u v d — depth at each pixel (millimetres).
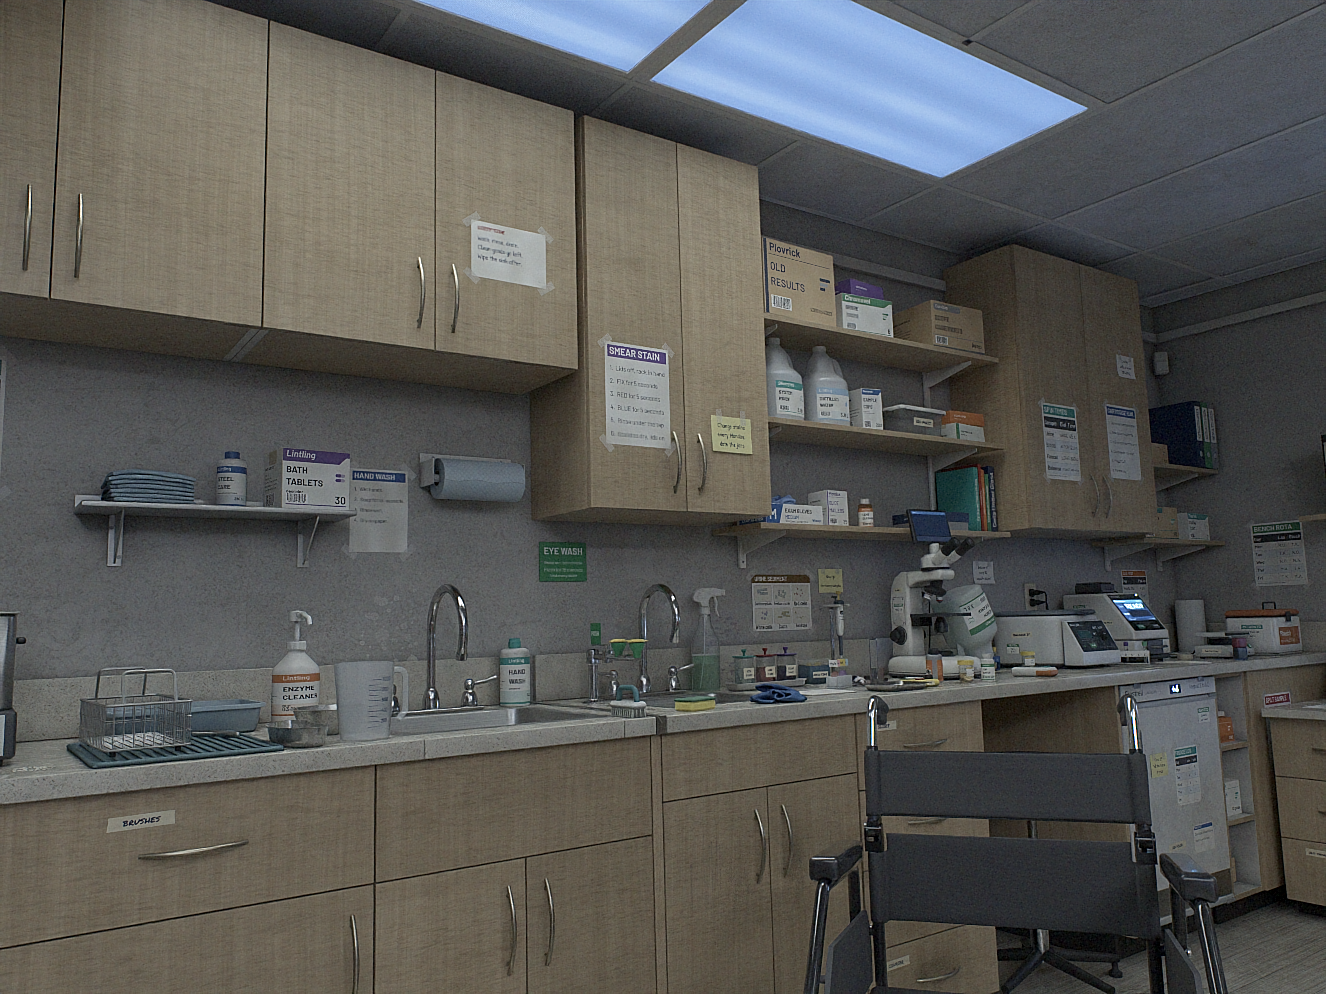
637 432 2647
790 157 3157
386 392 2611
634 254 2709
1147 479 4035
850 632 3456
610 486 2580
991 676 2991
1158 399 4780
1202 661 3734
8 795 1528
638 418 2654
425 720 2380
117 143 2010
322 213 2232
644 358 2687
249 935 1718
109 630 2191
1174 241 3969
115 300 1975
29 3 1949
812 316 3187
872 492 3597
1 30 1917
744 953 2299
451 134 2437
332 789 1824
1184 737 3459
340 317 2228
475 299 2423
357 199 2282
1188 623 4479
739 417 2853
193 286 2061
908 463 3724
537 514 2776
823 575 3412
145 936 1631
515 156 2532
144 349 2268
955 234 3842
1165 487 4597
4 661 1691
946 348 3536
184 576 2288
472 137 2469
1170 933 1616
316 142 2243
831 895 2466
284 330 2160
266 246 2154
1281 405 4339
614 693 2763
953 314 3597
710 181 2894
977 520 3597
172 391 2319
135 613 2223
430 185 2390
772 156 3135
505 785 2015
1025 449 3615
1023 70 2677
